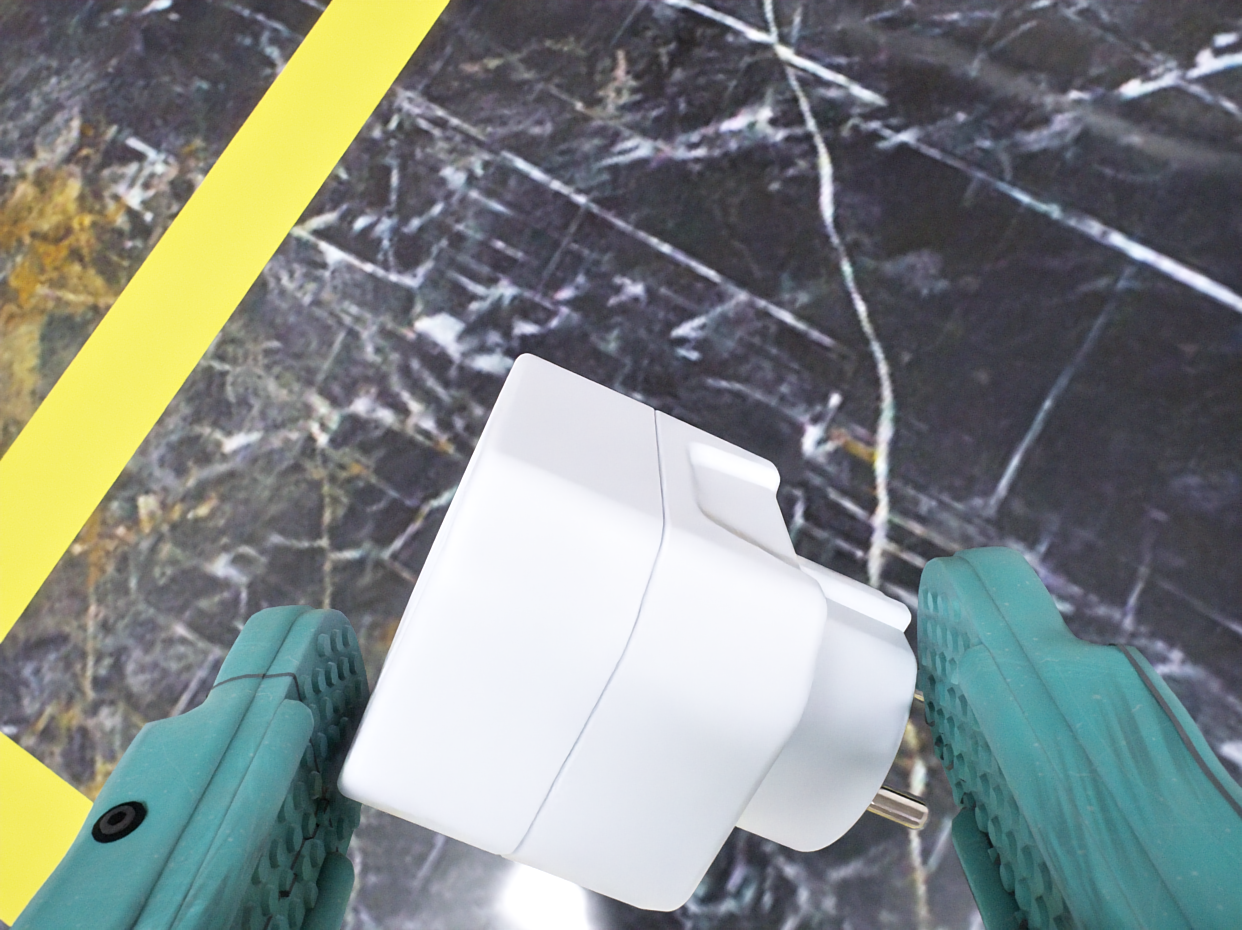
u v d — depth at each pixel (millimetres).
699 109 273
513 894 227
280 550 257
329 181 284
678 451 139
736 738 110
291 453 264
